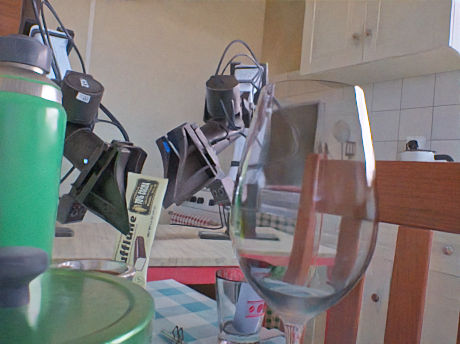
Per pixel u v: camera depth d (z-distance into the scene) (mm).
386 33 1586
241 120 691
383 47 1588
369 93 1964
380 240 1233
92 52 1932
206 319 463
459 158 1605
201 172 614
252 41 2595
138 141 2101
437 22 1423
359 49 1677
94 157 531
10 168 341
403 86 1824
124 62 2039
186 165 599
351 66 1726
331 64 1789
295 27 2416
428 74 1737
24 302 127
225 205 969
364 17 1672
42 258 128
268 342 413
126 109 2053
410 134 1777
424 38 1456
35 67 373
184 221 1961
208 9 2364
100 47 1957
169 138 639
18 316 118
